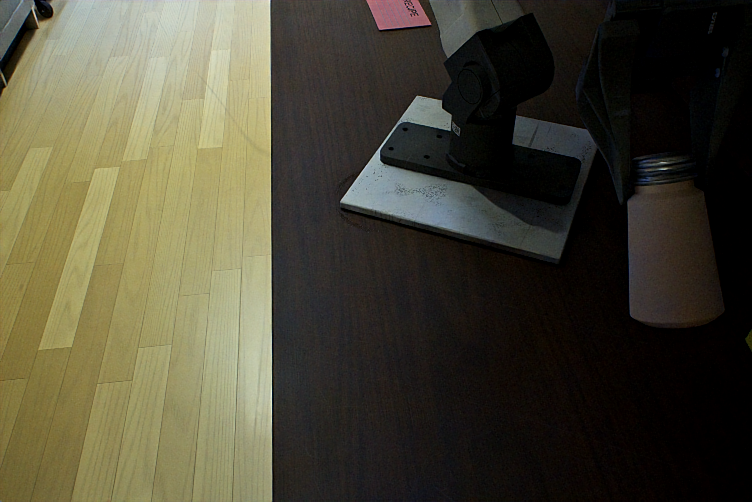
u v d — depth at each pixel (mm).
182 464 1472
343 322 572
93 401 1594
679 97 826
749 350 544
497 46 598
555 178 680
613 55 392
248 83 2666
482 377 529
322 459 480
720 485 461
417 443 488
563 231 637
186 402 1588
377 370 536
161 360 1679
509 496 458
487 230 640
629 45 385
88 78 2715
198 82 2678
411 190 686
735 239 640
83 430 1538
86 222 2067
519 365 537
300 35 964
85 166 2279
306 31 973
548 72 614
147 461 1479
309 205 686
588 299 587
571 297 589
